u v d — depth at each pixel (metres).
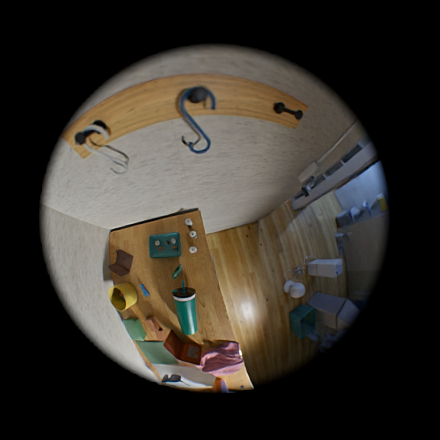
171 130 0.140
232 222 1.070
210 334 0.290
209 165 0.260
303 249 1.292
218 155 0.233
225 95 0.089
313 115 0.110
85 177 0.123
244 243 1.288
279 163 0.301
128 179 0.205
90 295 0.169
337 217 1.484
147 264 0.385
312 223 1.470
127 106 0.062
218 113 0.119
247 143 0.208
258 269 1.178
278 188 0.514
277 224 1.410
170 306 0.329
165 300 0.337
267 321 0.905
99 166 0.128
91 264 0.239
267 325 0.878
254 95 0.088
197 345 0.259
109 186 0.191
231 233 1.324
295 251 1.277
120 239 0.408
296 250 1.283
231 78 0.063
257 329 0.861
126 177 0.196
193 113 0.111
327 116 0.096
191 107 0.101
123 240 0.408
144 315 0.292
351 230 1.106
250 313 0.962
